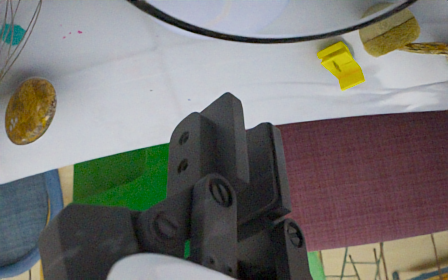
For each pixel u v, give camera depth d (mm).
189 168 120
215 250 100
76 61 272
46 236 85
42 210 583
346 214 478
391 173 457
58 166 426
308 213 492
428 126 438
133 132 380
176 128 134
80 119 347
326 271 4460
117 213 93
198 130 123
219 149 123
